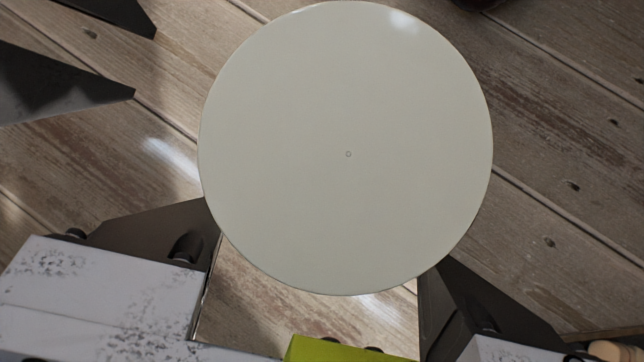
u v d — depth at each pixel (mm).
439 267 183
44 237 129
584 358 149
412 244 148
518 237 474
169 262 136
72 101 177
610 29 533
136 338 114
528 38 529
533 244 472
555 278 464
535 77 517
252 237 144
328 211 144
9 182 478
